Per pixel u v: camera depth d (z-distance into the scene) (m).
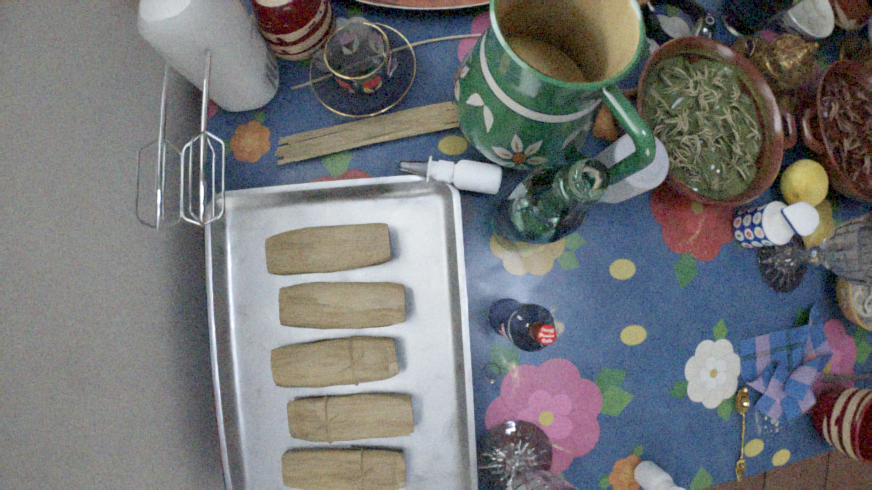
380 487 0.408
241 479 0.428
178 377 0.450
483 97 0.327
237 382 0.440
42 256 0.267
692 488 0.436
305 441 0.437
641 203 0.454
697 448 0.439
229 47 0.339
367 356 0.415
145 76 0.404
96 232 0.332
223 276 0.442
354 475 0.407
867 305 0.418
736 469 0.434
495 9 0.253
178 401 0.443
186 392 0.463
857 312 0.413
